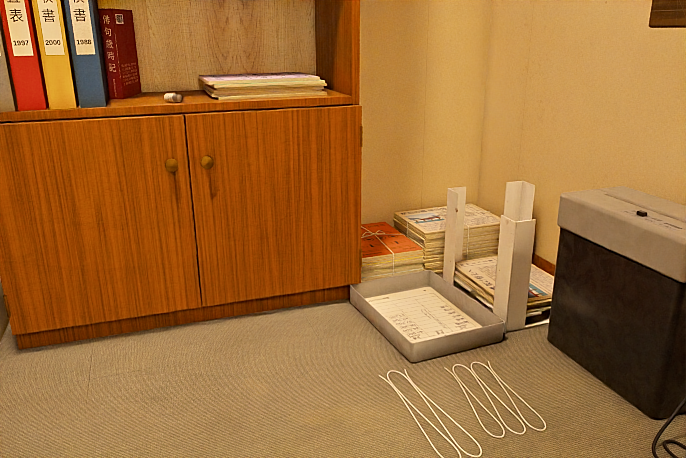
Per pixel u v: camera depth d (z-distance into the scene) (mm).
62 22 1168
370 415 1099
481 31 1791
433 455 996
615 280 1125
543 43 1569
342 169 1416
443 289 1567
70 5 1163
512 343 1344
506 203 1648
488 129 1864
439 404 1130
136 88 1461
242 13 1537
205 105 1292
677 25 403
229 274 1405
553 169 1588
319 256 1468
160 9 1471
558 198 1582
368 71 1715
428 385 1189
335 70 1486
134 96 1426
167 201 1304
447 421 1081
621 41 1319
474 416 1094
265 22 1562
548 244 1643
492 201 1888
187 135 1275
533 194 1605
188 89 1551
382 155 1811
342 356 1297
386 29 1693
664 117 1233
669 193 1242
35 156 1191
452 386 1186
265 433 1053
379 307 1504
